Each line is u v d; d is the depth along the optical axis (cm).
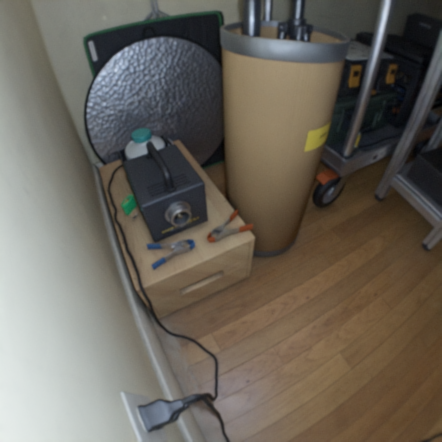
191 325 68.4
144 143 65.0
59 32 57.7
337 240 84.3
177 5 67.5
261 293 73.8
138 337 49.4
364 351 60.0
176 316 70.3
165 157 60.7
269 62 37.7
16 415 8.9
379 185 91.9
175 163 58.9
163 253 60.0
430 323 62.0
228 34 38.8
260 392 56.1
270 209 64.2
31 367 12.4
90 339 24.4
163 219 56.0
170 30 70.2
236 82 44.4
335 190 85.9
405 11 101.9
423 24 88.0
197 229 64.2
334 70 39.1
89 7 56.7
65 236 31.0
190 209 57.2
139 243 62.2
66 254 28.7
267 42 35.1
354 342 62.0
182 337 65.8
